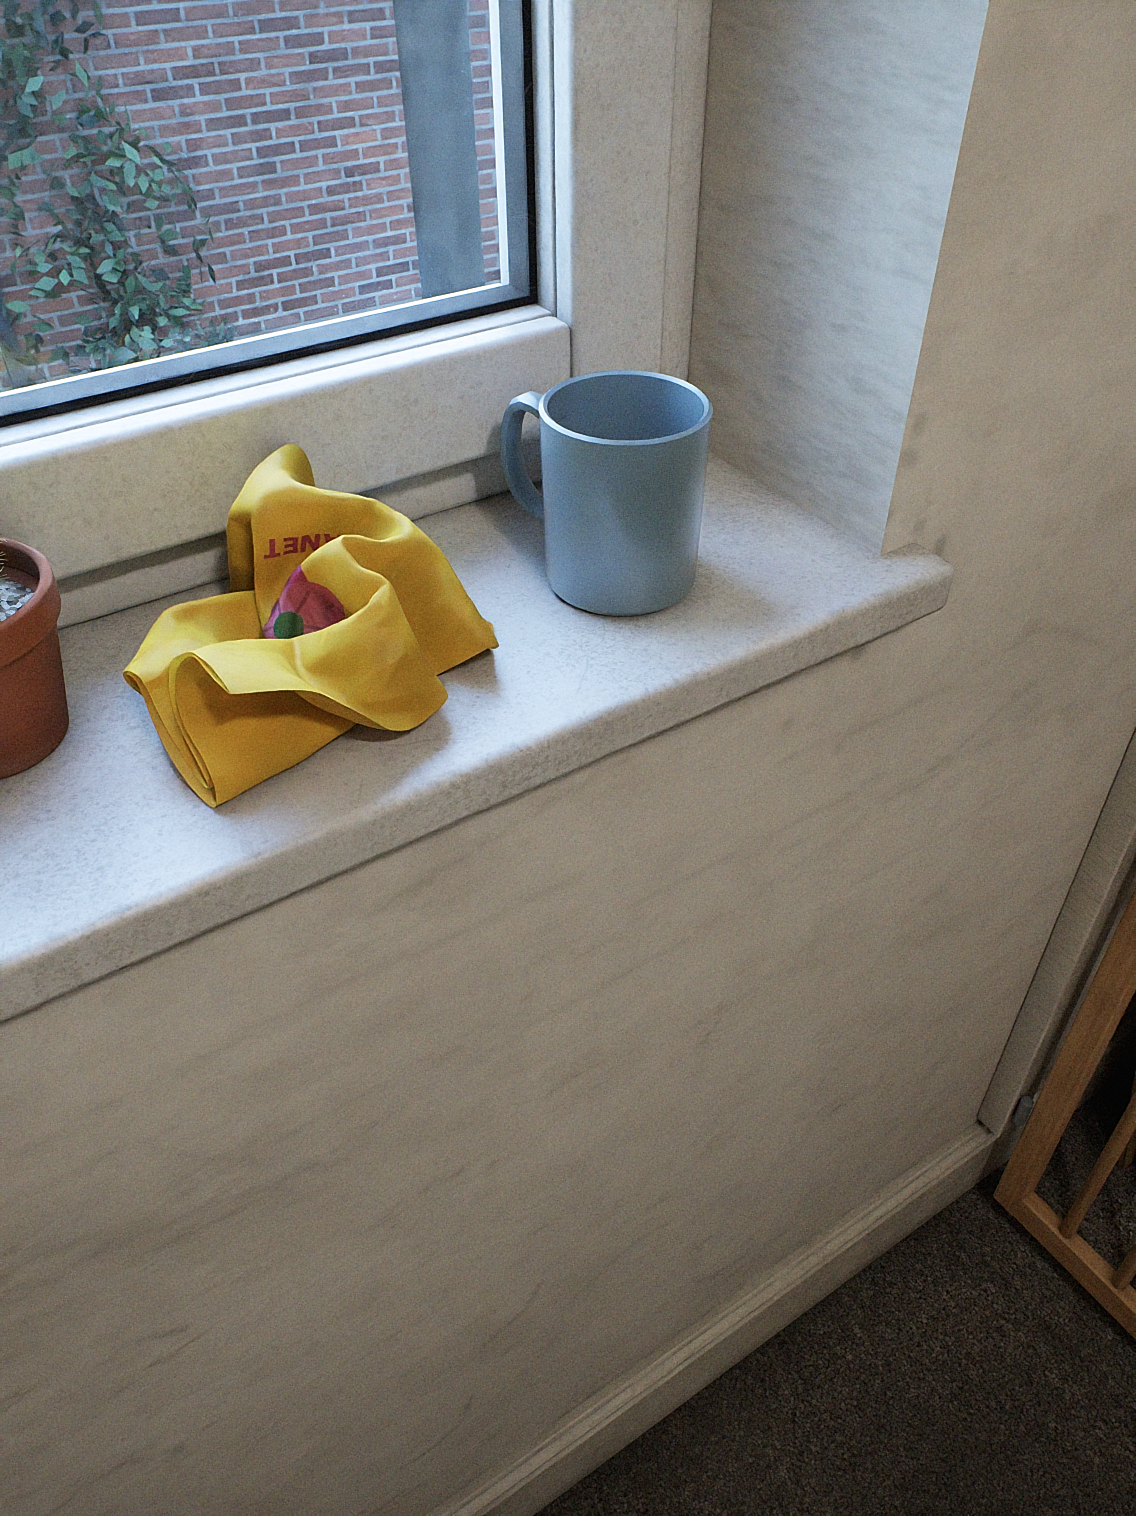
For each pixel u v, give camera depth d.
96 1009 0.487
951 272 0.530
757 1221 1.112
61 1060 0.492
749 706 0.631
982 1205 1.424
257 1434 0.779
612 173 0.572
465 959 0.614
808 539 0.634
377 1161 0.675
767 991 0.842
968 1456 1.213
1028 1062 1.223
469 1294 0.843
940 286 0.531
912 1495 1.186
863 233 0.551
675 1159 0.918
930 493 0.616
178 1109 0.551
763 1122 0.979
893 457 0.587
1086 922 1.080
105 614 0.576
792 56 0.549
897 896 0.878
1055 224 0.552
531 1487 1.117
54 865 0.447
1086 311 0.604
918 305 0.539
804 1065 0.960
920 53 0.490
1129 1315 1.251
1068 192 0.545
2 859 0.450
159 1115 0.546
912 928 0.928
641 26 0.539
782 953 0.822
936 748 0.780
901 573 0.608
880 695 0.702
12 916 0.428
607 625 0.571
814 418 0.625
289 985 0.547
